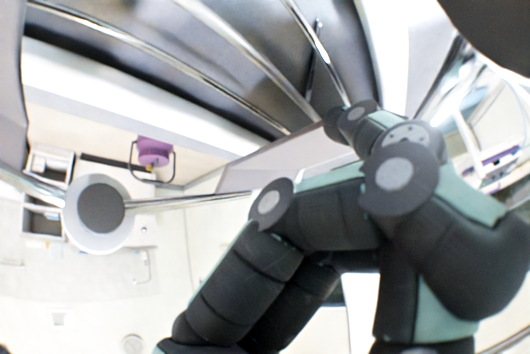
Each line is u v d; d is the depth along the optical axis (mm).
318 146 197
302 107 260
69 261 1088
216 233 2072
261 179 259
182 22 143
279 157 202
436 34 153
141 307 1538
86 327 900
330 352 1082
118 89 153
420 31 157
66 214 87
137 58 166
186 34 158
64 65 97
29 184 57
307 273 67
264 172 253
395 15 106
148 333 1429
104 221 99
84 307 1006
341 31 176
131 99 169
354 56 215
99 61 146
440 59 199
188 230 2438
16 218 682
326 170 759
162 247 2094
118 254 1592
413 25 151
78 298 997
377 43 145
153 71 193
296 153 204
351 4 139
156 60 179
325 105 326
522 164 442
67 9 55
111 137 1191
